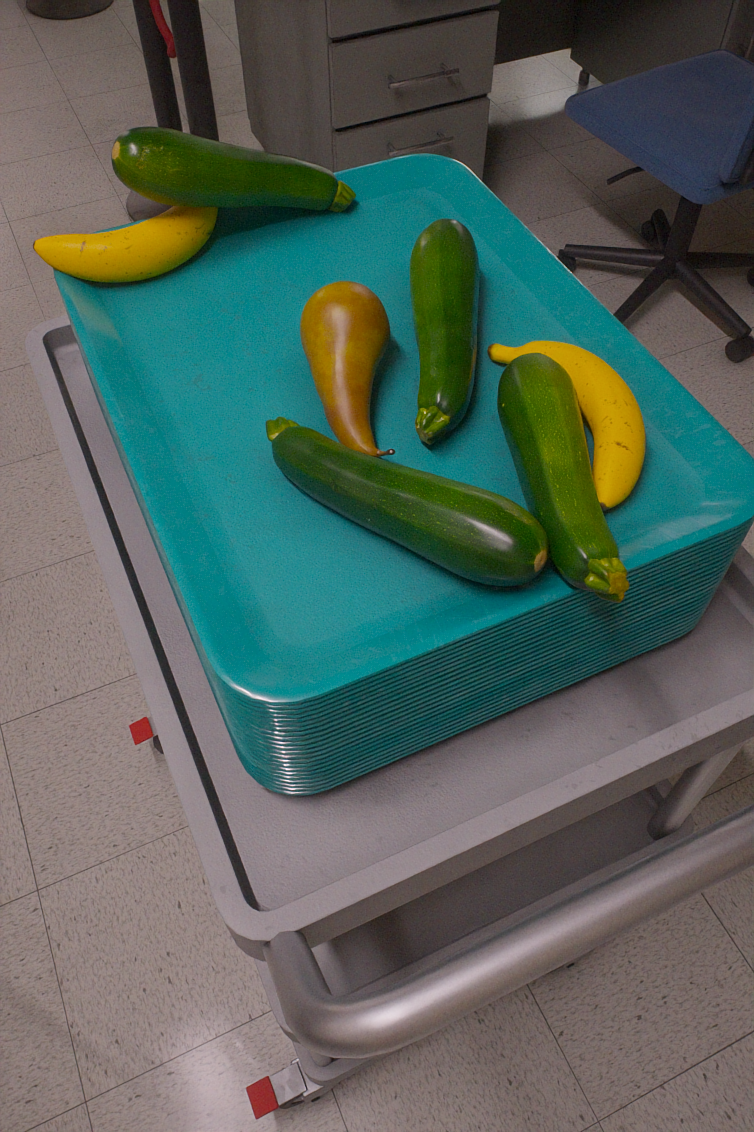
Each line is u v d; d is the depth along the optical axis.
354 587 0.509
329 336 0.568
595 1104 1.164
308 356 0.581
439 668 0.487
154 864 1.355
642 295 2.032
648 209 2.411
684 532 0.513
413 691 0.493
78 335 0.618
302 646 0.485
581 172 2.525
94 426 0.763
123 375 0.606
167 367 0.623
